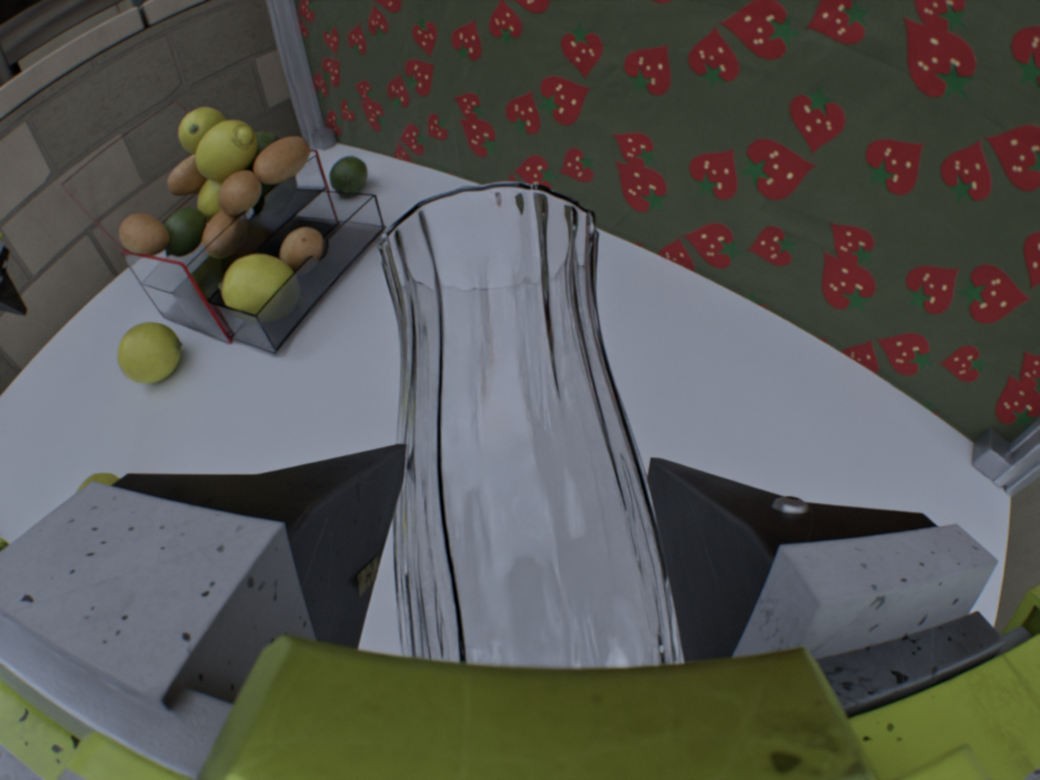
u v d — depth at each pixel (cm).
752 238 44.7
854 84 26.4
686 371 44.5
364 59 60.1
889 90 24.5
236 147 42.4
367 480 8.1
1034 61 13.1
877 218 33.1
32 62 156.4
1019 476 31.2
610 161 49.8
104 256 69.4
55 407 45.0
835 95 28.3
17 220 47.4
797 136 33.6
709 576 6.9
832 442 39.0
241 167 45.1
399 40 53.4
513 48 45.3
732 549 6.2
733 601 5.9
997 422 33.6
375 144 75.0
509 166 60.3
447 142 64.0
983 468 34.5
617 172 50.3
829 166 33.4
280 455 40.3
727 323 48.2
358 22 54.4
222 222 44.7
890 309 37.8
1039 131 16.2
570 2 36.9
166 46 55.5
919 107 23.5
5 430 42.8
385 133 71.0
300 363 46.9
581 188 55.5
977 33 15.4
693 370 44.6
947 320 33.2
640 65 38.4
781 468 37.9
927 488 35.1
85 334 53.8
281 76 81.5
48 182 50.2
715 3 28.9
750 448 39.3
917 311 35.4
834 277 40.6
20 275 52.7
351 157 63.6
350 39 58.1
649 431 40.8
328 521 6.2
